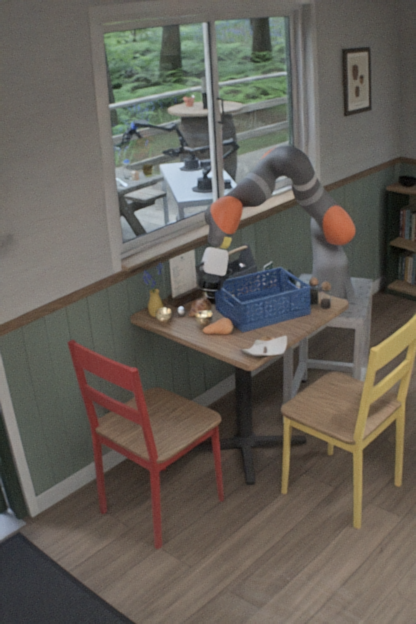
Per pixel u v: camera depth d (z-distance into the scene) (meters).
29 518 2.944
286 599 2.456
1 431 2.736
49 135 2.503
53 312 2.755
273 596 2.475
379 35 4.050
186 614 2.420
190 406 2.891
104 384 3.082
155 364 3.303
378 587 2.460
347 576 2.533
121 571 2.640
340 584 2.498
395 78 4.332
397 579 2.484
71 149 2.600
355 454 2.627
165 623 2.383
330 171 4.005
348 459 3.204
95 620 2.400
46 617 2.409
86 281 2.849
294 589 2.499
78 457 3.077
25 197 2.506
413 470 3.081
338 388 2.940
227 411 3.644
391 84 4.309
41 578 2.601
